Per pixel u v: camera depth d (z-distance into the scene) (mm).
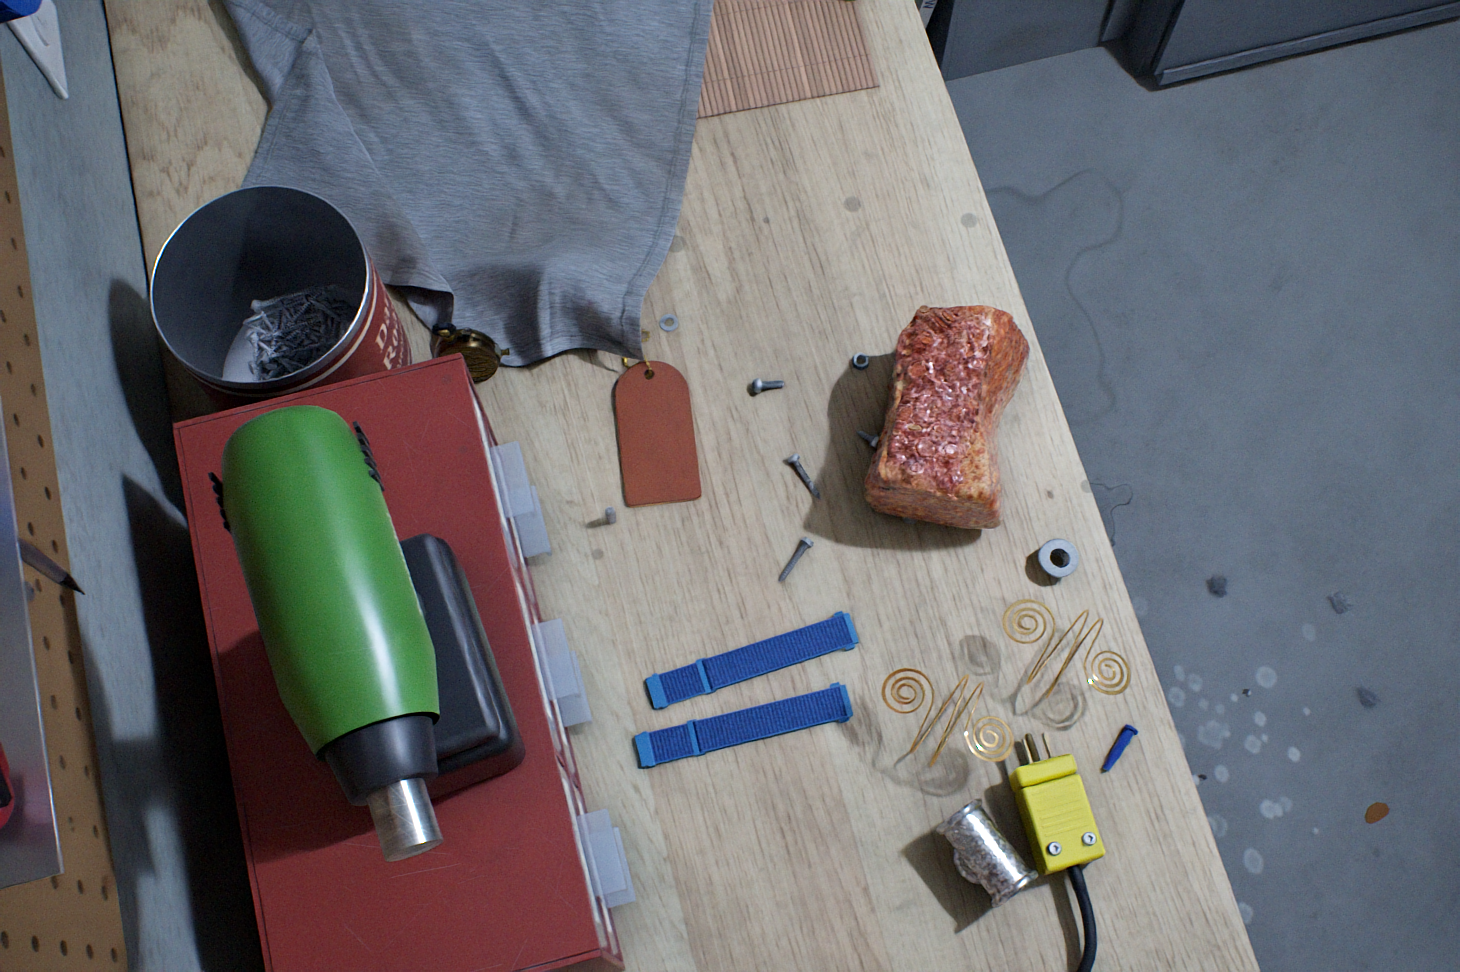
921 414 961
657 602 999
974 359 968
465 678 743
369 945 781
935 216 1082
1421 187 2094
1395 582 1924
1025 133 2126
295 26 1133
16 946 554
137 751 813
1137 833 950
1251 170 2105
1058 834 922
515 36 1127
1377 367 2014
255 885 790
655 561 1007
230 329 1047
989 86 2150
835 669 984
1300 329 2031
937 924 935
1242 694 1884
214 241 972
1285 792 1847
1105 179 2103
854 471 1025
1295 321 2035
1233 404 2000
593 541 1012
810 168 1094
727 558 1007
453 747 736
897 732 971
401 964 778
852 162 1095
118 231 1037
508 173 1094
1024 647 987
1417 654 1896
